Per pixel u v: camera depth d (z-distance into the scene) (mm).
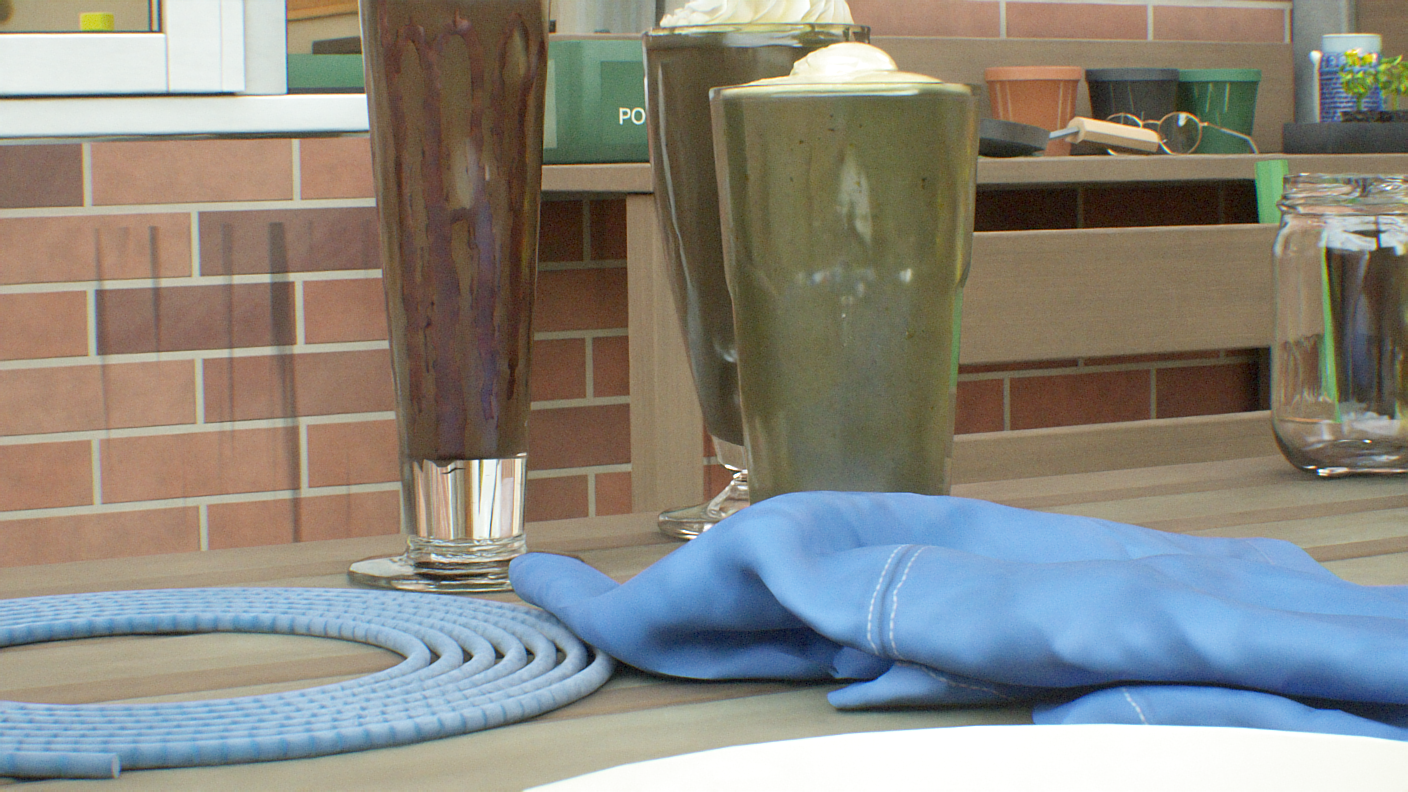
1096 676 666
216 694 748
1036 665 672
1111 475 1219
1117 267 1774
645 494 2619
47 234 2808
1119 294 1776
